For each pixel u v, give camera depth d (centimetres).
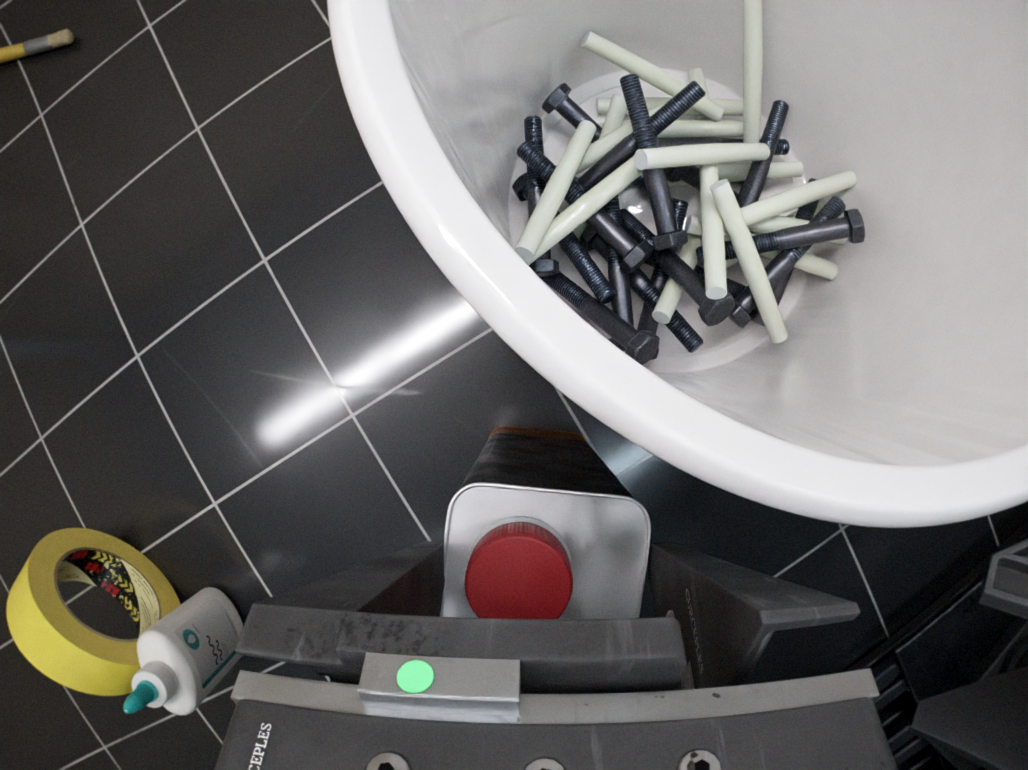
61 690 38.6
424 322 37.2
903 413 16.4
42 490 38.2
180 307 37.6
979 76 19.5
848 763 6.3
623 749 6.9
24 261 37.9
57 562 30.3
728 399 22.6
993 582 10.3
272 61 37.1
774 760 6.6
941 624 33.0
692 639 12.5
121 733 38.5
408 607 12.8
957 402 15.3
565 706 7.6
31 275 37.9
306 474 37.6
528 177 33.3
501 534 16.5
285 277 37.4
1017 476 10.5
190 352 37.6
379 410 37.3
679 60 34.9
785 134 35.7
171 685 27.3
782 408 20.3
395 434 37.3
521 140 35.7
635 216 36.3
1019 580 10.1
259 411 37.6
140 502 38.0
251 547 37.8
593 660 7.7
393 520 37.5
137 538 38.0
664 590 15.7
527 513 18.1
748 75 29.6
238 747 6.9
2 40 37.7
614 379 10.7
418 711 7.6
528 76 30.2
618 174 30.3
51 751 38.7
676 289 31.6
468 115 22.2
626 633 8.1
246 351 37.5
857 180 30.6
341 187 37.1
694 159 29.2
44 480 38.2
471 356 37.1
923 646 33.0
